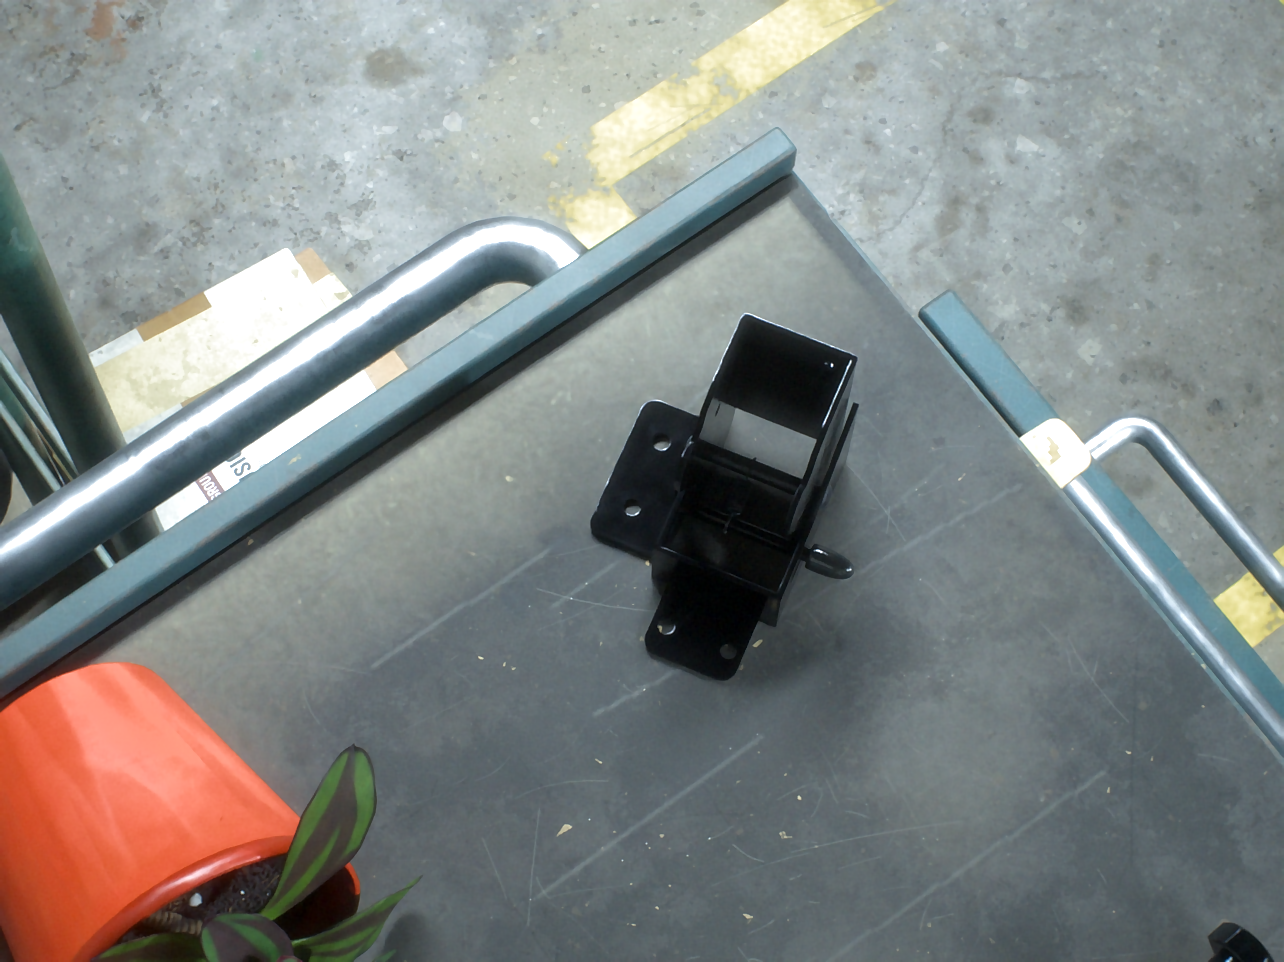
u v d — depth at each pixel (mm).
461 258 1023
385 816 887
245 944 760
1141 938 878
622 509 923
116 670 836
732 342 851
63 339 1070
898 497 929
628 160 2061
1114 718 903
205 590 913
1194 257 2043
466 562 918
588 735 898
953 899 881
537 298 937
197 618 909
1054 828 890
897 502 928
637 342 946
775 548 900
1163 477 1982
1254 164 2071
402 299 1018
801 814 890
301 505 924
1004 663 909
